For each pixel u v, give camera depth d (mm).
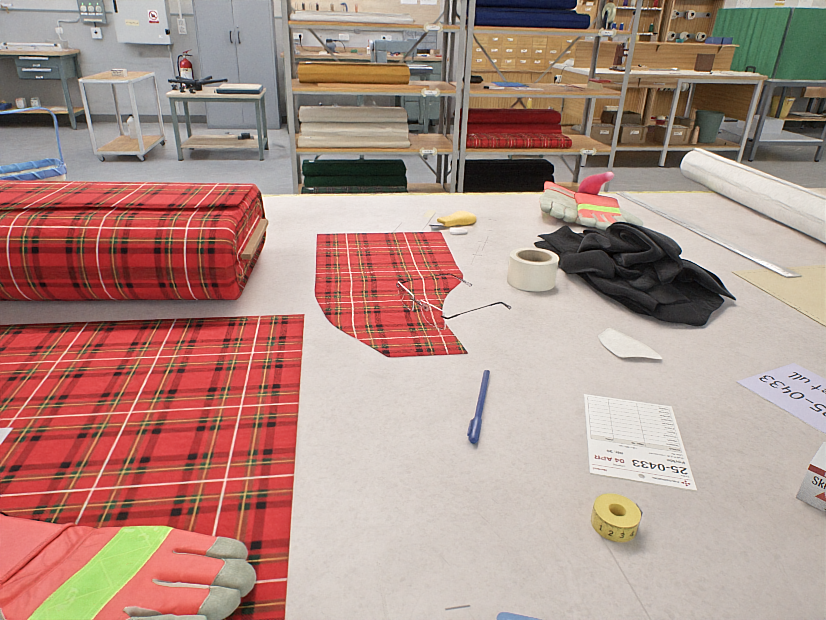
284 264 1098
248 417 678
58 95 7334
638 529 546
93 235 858
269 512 550
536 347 846
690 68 6249
